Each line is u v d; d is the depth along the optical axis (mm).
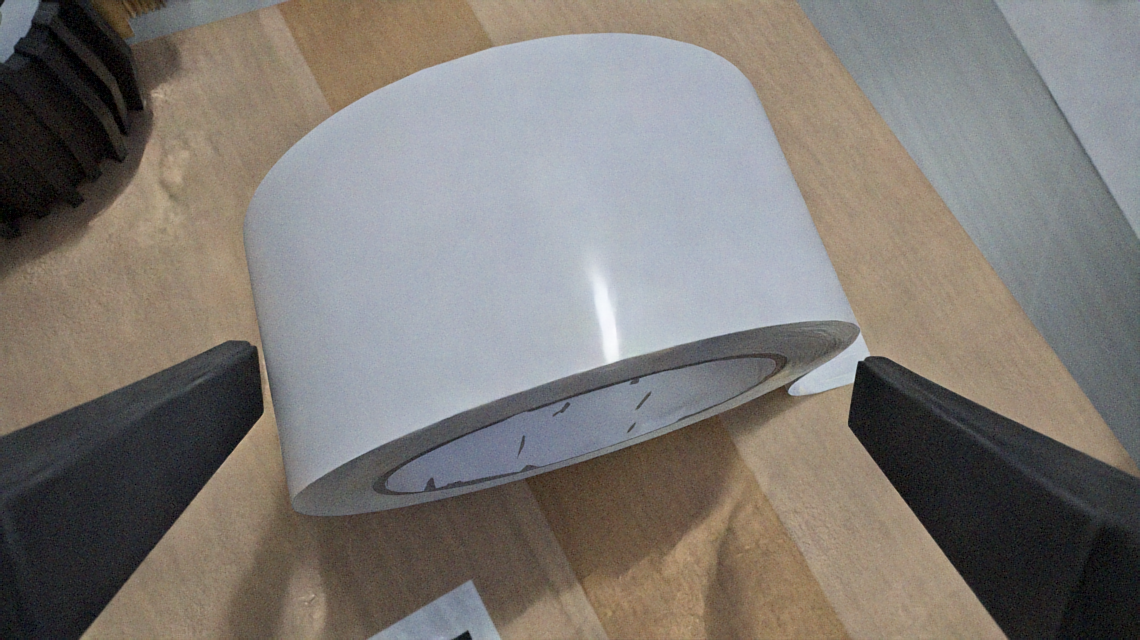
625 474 159
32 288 150
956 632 160
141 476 74
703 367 136
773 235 86
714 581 154
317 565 142
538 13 199
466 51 190
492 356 73
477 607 144
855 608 158
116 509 69
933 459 83
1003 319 192
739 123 93
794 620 155
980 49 232
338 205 83
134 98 163
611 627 148
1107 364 198
